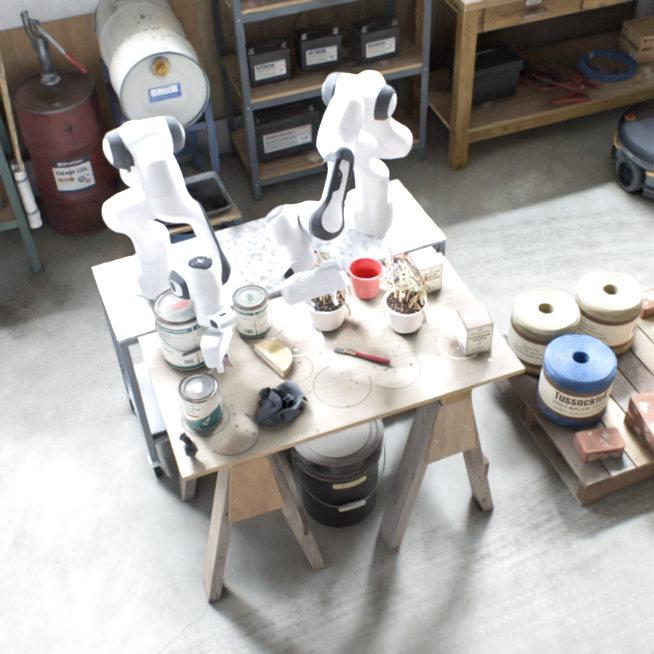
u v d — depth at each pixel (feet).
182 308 8.673
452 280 9.730
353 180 15.127
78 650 9.516
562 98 15.206
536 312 11.099
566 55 16.319
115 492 10.901
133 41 12.183
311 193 14.919
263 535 10.409
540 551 10.135
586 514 10.449
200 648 9.483
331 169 8.293
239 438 8.335
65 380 12.205
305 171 14.794
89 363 12.409
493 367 8.833
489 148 15.632
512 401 11.599
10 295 13.438
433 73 16.049
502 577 9.928
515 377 11.424
